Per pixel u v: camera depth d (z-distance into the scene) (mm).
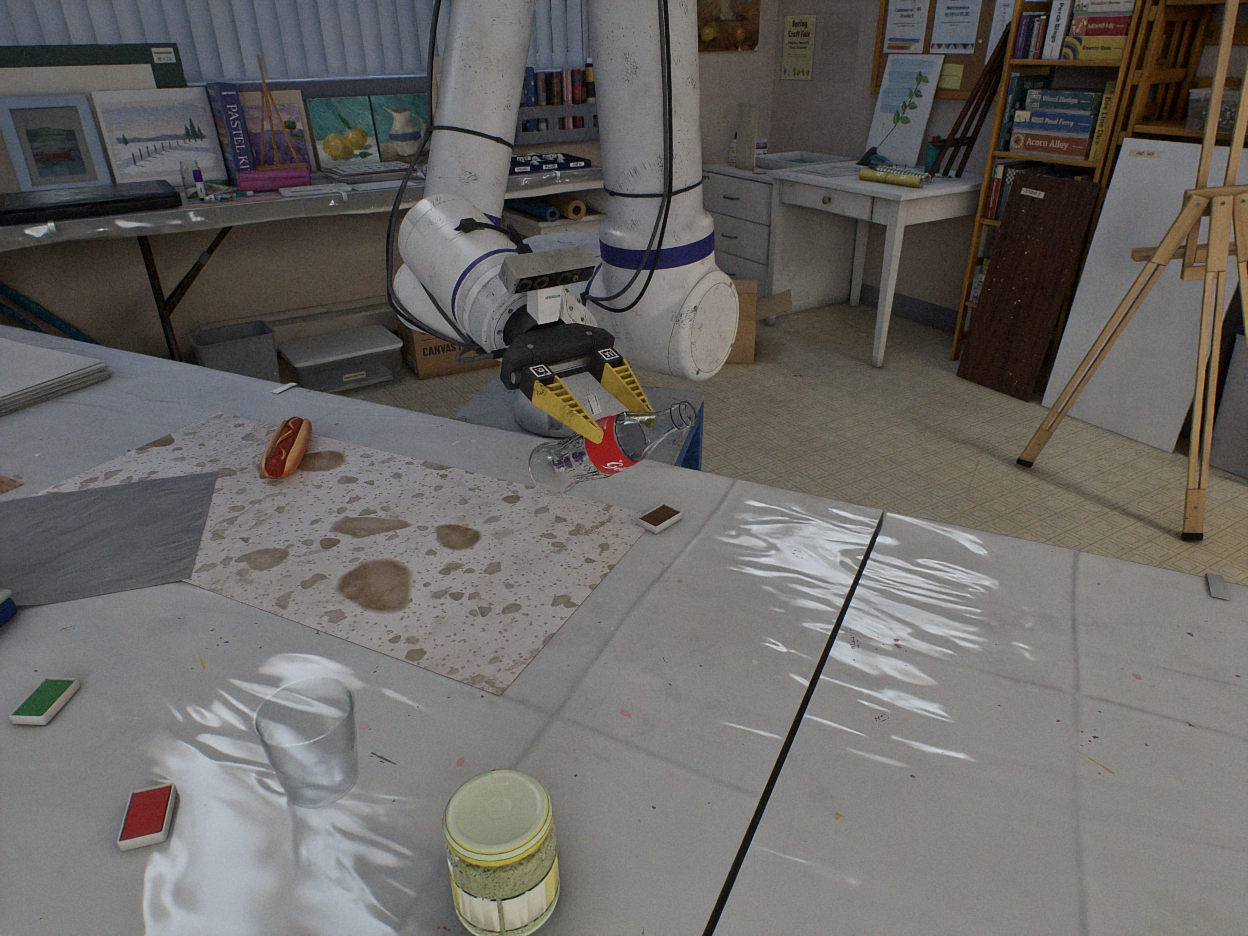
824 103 4034
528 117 3585
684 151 1033
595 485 1008
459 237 833
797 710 672
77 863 555
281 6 3102
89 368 1329
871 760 622
